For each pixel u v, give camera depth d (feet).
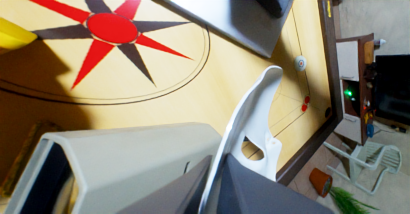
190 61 0.566
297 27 0.977
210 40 0.607
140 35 0.460
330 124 1.417
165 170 0.322
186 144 0.395
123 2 0.427
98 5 0.396
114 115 0.444
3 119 0.326
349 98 4.752
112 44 0.422
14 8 0.319
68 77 0.378
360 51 3.438
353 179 5.193
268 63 0.841
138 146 0.312
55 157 0.298
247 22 0.662
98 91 0.416
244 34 0.660
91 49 0.398
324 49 1.243
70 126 0.390
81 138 0.269
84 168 0.226
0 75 0.318
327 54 1.242
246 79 0.752
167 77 0.522
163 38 0.501
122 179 0.247
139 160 0.285
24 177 0.276
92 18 0.392
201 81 0.603
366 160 6.319
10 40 0.274
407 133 4.583
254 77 0.786
